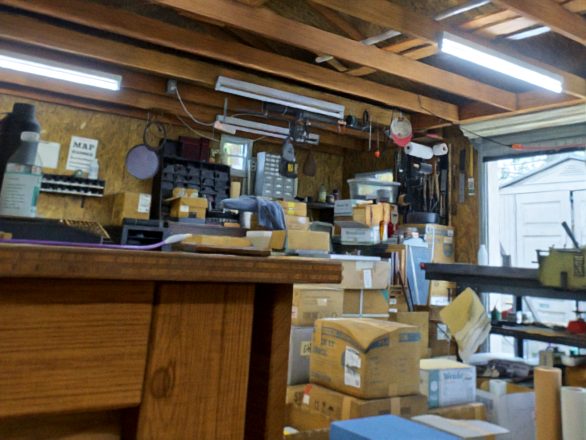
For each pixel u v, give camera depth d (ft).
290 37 11.985
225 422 1.565
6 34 12.512
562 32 10.772
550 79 13.587
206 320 1.581
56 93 17.872
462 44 11.806
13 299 1.320
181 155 19.543
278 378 1.679
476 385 11.106
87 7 11.624
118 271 1.370
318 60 14.534
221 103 17.582
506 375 14.115
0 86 16.985
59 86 16.819
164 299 1.523
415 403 8.415
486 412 9.868
